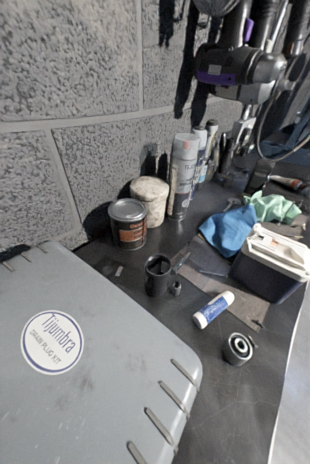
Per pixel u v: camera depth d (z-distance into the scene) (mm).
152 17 389
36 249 331
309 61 1307
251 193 751
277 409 300
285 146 1070
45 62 297
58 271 303
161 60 442
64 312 259
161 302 393
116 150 451
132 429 192
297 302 428
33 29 278
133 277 430
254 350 349
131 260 465
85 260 454
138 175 549
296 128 1018
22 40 274
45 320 251
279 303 410
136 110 445
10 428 191
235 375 321
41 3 276
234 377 319
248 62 419
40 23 281
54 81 313
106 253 475
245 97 518
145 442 188
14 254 392
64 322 250
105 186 475
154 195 479
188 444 267
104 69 358
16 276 293
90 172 425
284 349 357
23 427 191
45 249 332
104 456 182
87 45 326
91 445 185
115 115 415
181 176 492
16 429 190
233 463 263
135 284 418
